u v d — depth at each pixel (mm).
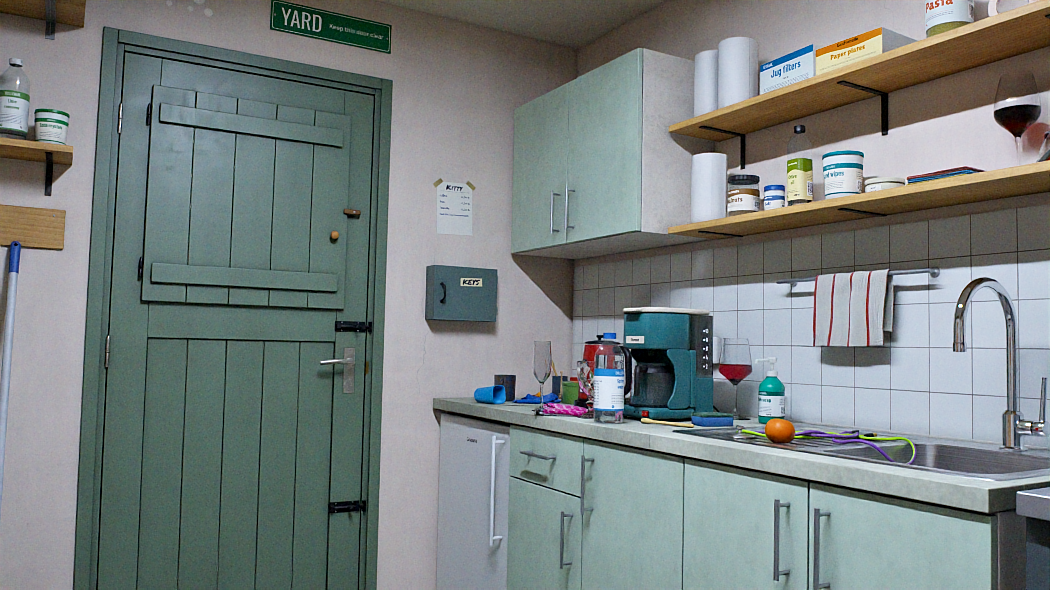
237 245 2676
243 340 2702
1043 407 1625
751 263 2481
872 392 2087
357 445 2873
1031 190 1726
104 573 2455
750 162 2517
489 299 3066
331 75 2864
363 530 2867
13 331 2284
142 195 2554
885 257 2074
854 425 2130
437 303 2958
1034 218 1753
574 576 2160
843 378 2168
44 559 2374
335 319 2852
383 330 2923
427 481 2996
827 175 2053
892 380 2039
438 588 2935
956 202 1885
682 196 2580
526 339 3234
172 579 2560
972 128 1895
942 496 1265
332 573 2808
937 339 1938
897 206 1956
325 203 2831
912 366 1992
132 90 2551
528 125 3099
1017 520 1240
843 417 2161
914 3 2043
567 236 2820
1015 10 1605
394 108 2992
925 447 1788
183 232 2593
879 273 2024
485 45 3195
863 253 2132
